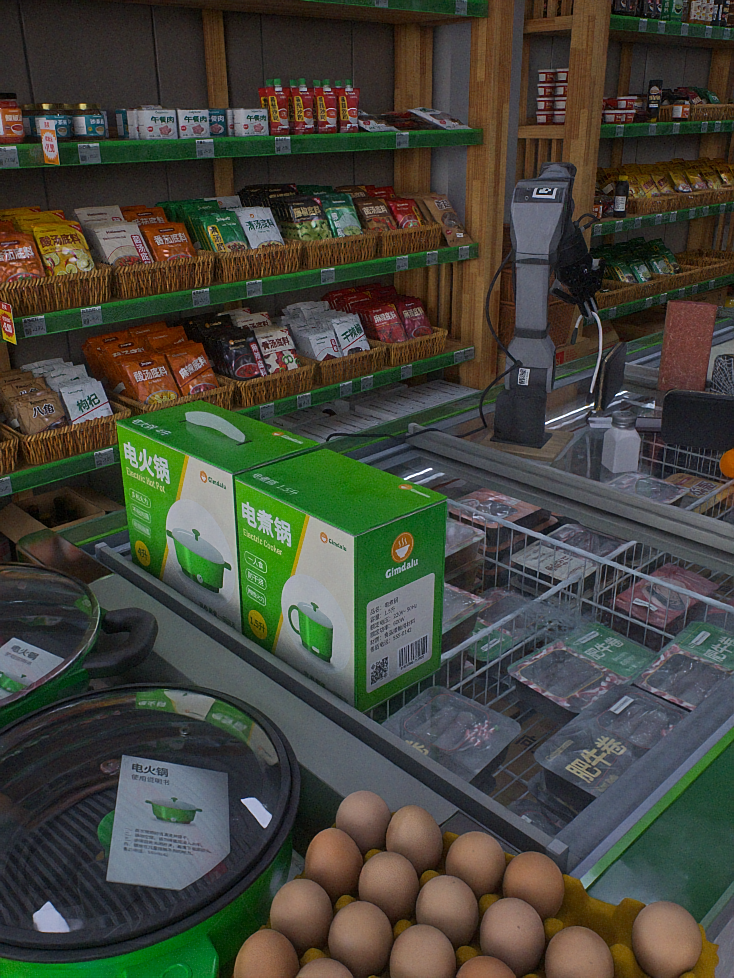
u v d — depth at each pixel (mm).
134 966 574
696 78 4843
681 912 574
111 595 1097
